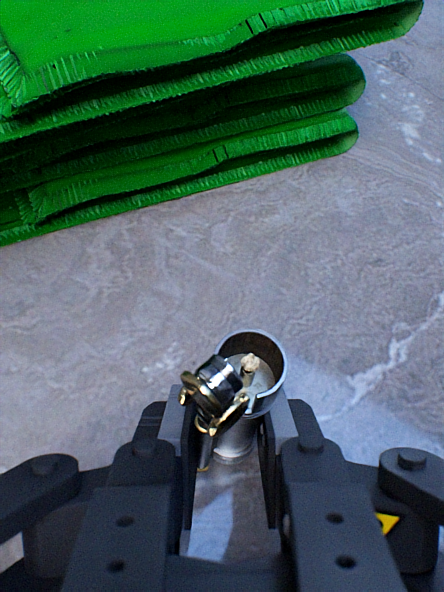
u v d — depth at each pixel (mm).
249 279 192
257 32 151
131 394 167
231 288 190
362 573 61
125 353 174
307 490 79
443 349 182
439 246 205
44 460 97
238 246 200
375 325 185
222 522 149
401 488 91
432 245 205
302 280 193
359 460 160
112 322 180
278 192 215
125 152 194
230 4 160
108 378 169
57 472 95
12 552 142
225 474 156
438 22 287
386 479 94
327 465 96
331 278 195
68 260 192
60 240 196
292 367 175
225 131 203
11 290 184
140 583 60
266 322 183
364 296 191
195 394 97
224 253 198
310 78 200
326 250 201
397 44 274
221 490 154
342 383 173
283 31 165
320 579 60
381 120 242
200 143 200
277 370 115
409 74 261
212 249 198
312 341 181
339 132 213
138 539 68
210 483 154
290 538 75
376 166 226
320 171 222
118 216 204
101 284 188
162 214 206
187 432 113
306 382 173
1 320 178
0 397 164
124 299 185
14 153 164
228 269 194
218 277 192
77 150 192
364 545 66
